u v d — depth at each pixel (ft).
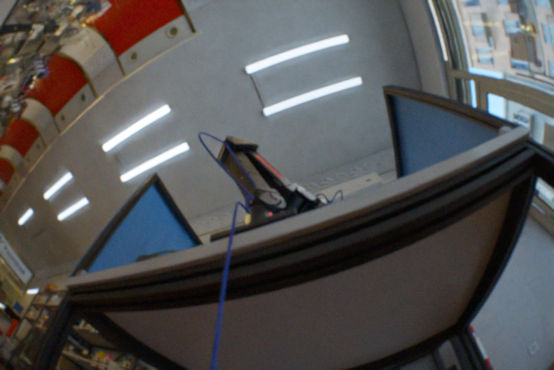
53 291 7.406
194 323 1.456
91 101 5.599
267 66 7.269
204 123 8.188
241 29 6.586
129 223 2.585
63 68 4.545
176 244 3.494
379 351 1.998
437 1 4.495
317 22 6.479
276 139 8.580
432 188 0.917
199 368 2.078
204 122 8.169
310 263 0.912
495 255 1.241
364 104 7.930
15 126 4.926
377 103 7.896
